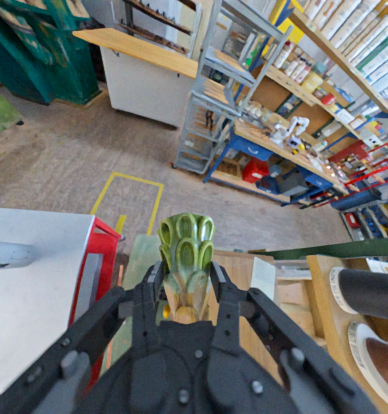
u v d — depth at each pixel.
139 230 1.225
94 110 1.735
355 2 0.633
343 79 2.246
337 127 1.338
